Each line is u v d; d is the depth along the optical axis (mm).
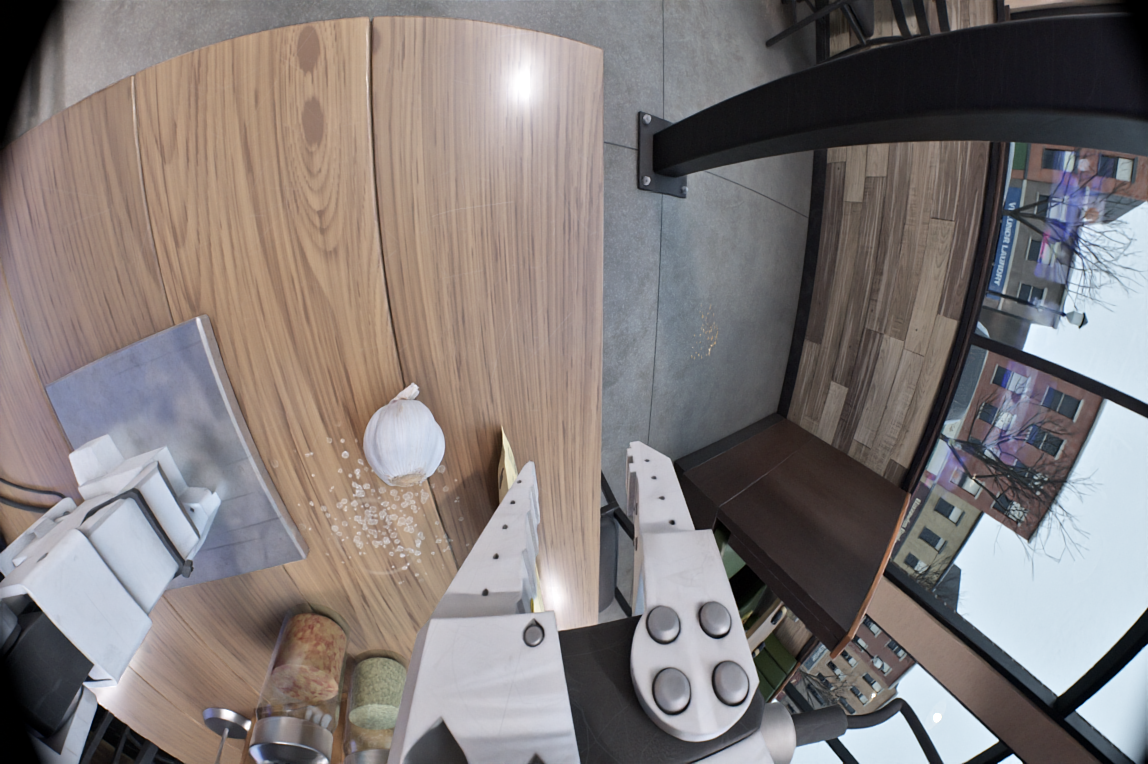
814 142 467
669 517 76
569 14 619
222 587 119
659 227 1028
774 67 996
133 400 61
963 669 715
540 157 154
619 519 776
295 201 98
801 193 1375
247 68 60
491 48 117
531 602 72
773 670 1812
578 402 226
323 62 81
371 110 104
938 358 928
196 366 83
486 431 198
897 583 1179
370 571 184
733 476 1391
